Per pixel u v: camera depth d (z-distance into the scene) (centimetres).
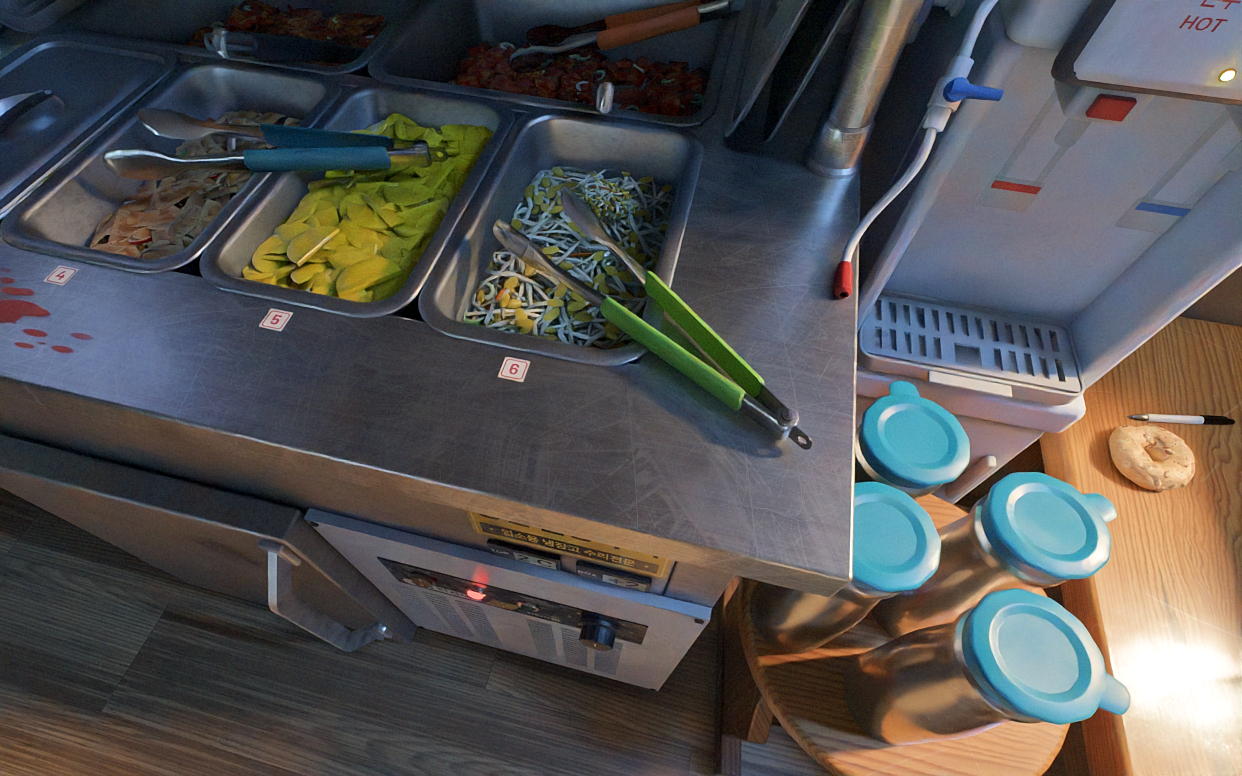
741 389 33.9
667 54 70.2
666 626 58.0
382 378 36.7
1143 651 64.3
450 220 44.1
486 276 47.7
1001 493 45.9
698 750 95.4
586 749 95.4
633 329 37.1
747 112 47.4
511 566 55.1
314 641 104.0
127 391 36.1
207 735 96.1
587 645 62.7
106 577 109.8
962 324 67.0
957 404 64.7
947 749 57.5
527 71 68.5
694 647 103.8
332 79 54.4
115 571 110.4
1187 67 35.5
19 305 39.6
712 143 49.9
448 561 57.7
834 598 48.1
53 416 54.0
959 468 47.1
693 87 67.4
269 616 106.2
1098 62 36.3
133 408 35.4
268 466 50.8
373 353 37.7
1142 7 33.7
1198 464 76.7
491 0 70.2
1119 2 33.9
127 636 104.2
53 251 42.1
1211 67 35.2
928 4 47.2
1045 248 58.5
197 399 35.8
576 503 32.3
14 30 59.3
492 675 101.2
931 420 49.6
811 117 52.1
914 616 57.6
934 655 45.6
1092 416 80.5
